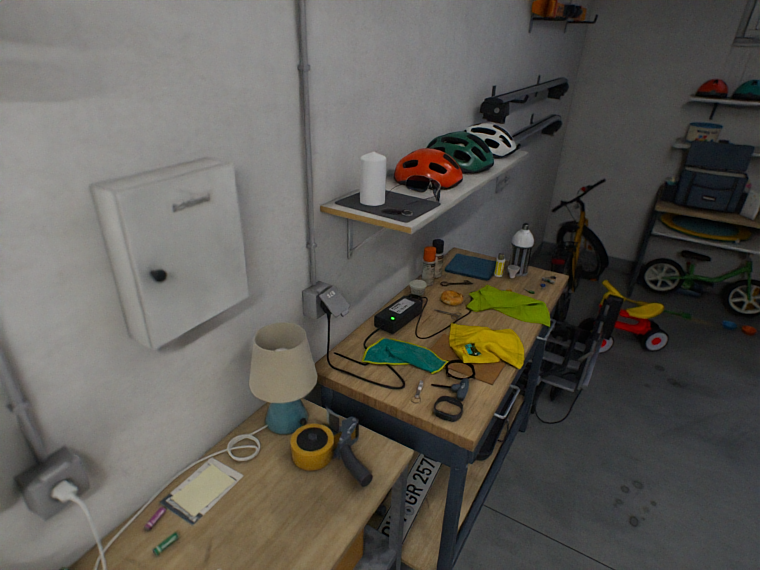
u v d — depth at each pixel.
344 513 1.056
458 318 1.769
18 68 0.661
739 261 3.767
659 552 1.960
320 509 1.063
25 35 0.658
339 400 1.533
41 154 0.712
